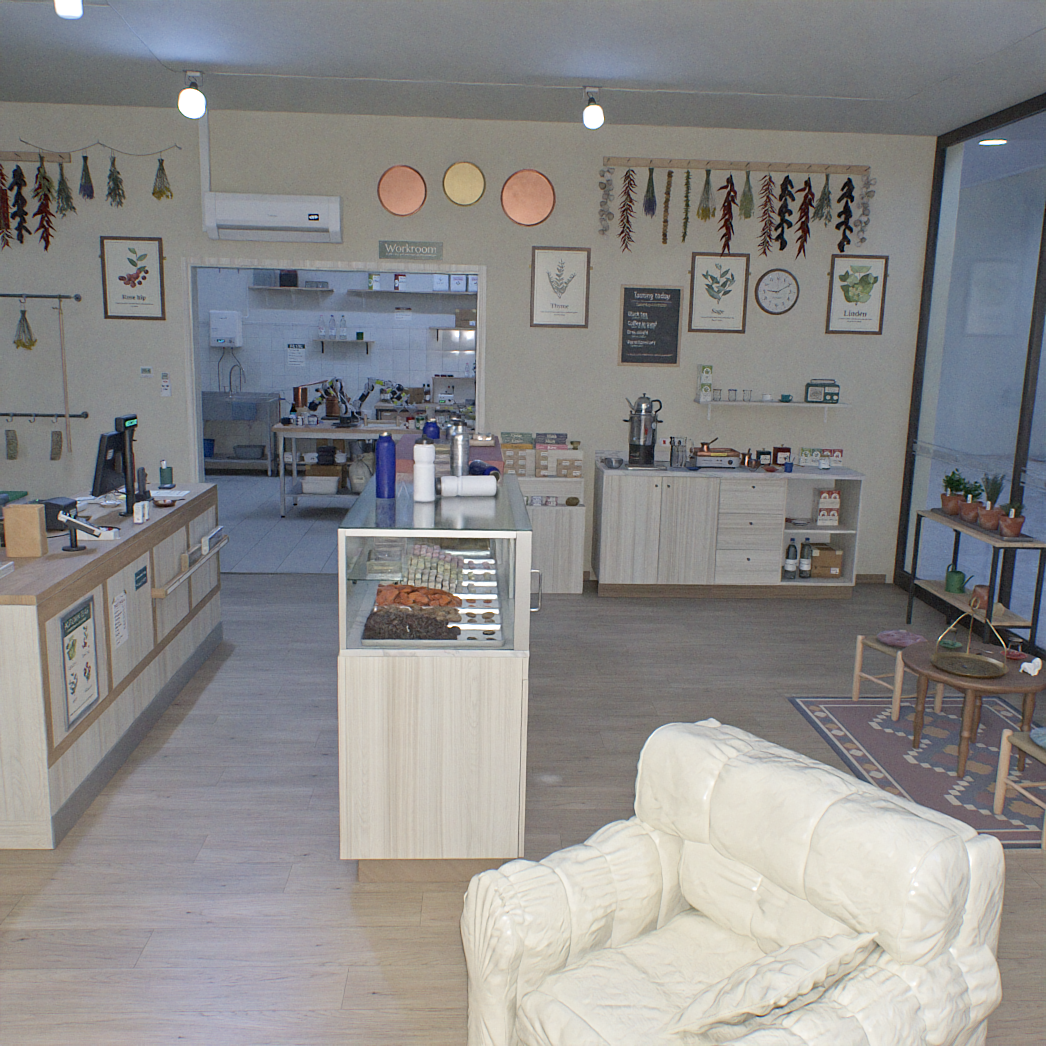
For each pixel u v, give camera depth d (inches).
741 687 208.10
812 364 284.93
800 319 282.26
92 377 275.09
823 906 83.65
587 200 272.90
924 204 277.88
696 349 282.35
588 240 274.98
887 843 80.01
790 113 250.35
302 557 312.54
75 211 263.88
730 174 270.56
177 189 266.78
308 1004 108.25
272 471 488.27
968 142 281.73
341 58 208.92
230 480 457.81
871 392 287.40
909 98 231.35
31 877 131.28
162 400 277.29
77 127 262.49
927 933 77.70
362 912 125.37
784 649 233.80
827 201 272.24
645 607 266.13
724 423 286.89
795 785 87.96
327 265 272.16
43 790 136.50
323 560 309.33
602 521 269.43
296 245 271.17
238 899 127.50
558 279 276.30
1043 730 150.90
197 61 214.35
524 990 90.57
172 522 190.73
